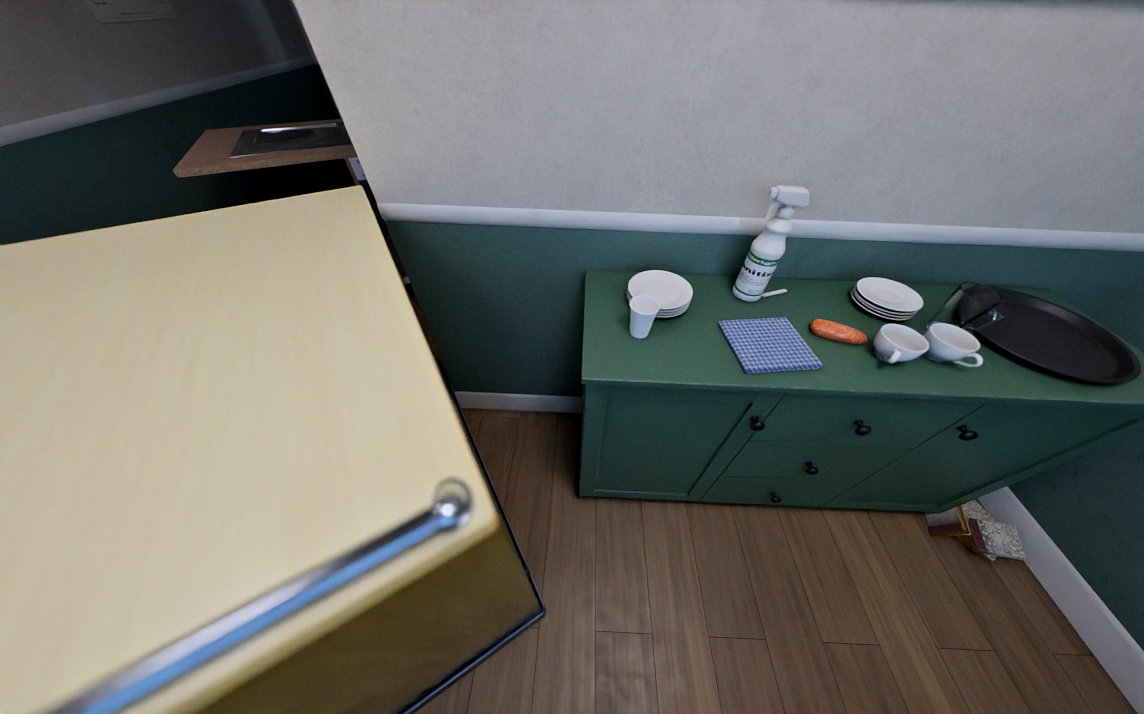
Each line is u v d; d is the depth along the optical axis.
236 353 0.502
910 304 0.871
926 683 1.000
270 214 0.799
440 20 0.639
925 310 0.925
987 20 0.613
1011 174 0.796
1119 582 1.013
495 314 1.177
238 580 0.313
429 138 0.786
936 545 1.254
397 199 0.893
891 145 0.762
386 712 0.719
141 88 1.641
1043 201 0.837
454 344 1.297
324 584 0.258
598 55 0.668
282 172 1.892
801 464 1.019
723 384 0.733
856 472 1.045
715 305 0.917
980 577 1.187
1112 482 1.034
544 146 0.789
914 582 1.172
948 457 0.970
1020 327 0.881
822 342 0.829
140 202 1.655
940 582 1.174
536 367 1.380
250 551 0.329
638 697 0.965
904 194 0.837
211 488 0.369
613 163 0.810
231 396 0.450
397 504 0.362
